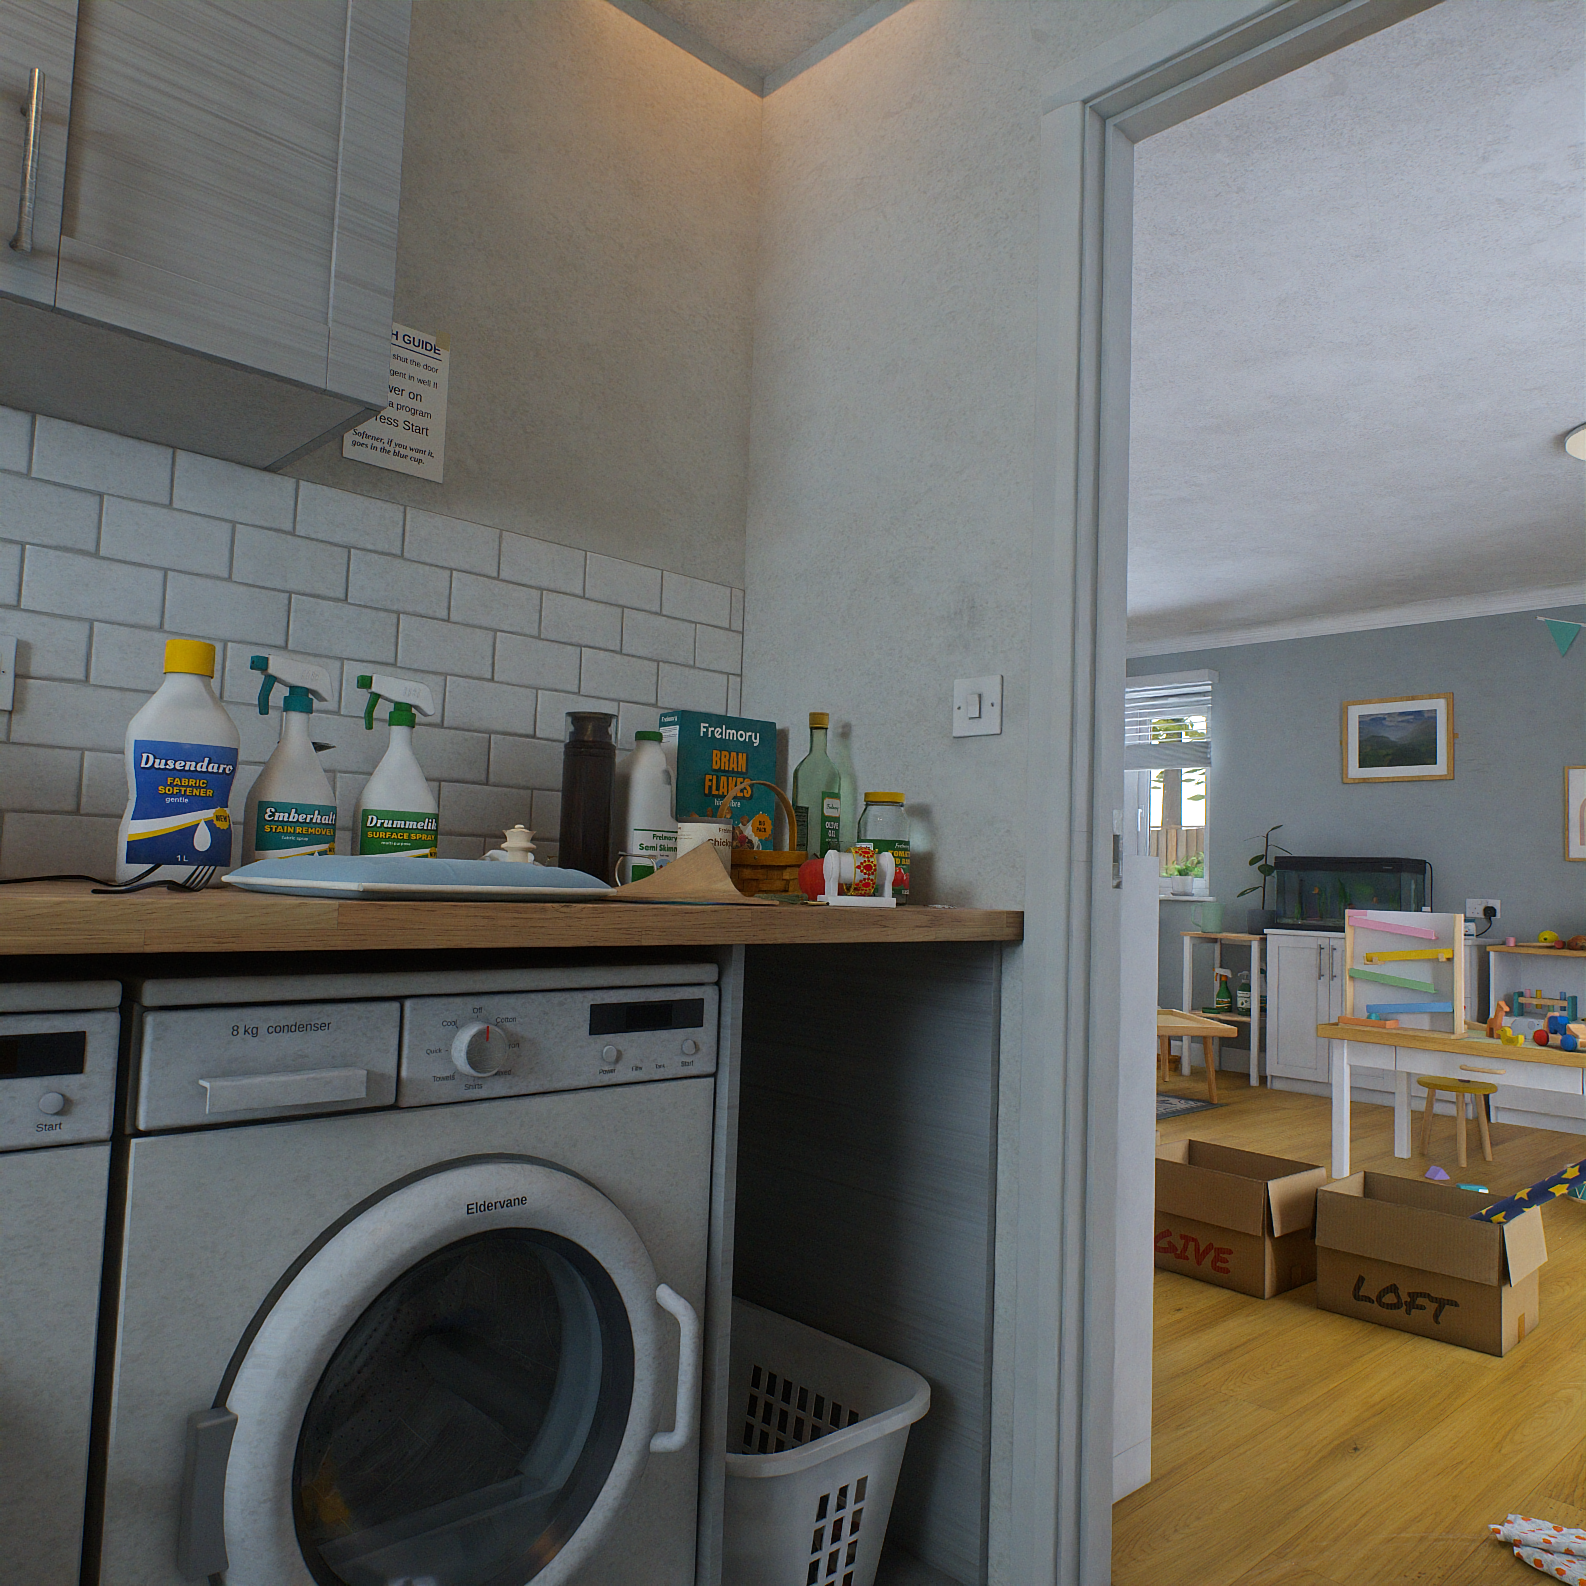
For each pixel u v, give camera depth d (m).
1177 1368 2.428
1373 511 4.603
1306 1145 4.656
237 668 1.561
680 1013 1.328
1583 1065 3.592
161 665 1.499
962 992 1.726
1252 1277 2.881
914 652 1.866
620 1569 1.261
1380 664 6.156
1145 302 3.034
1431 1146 4.721
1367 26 1.531
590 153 1.967
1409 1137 4.495
